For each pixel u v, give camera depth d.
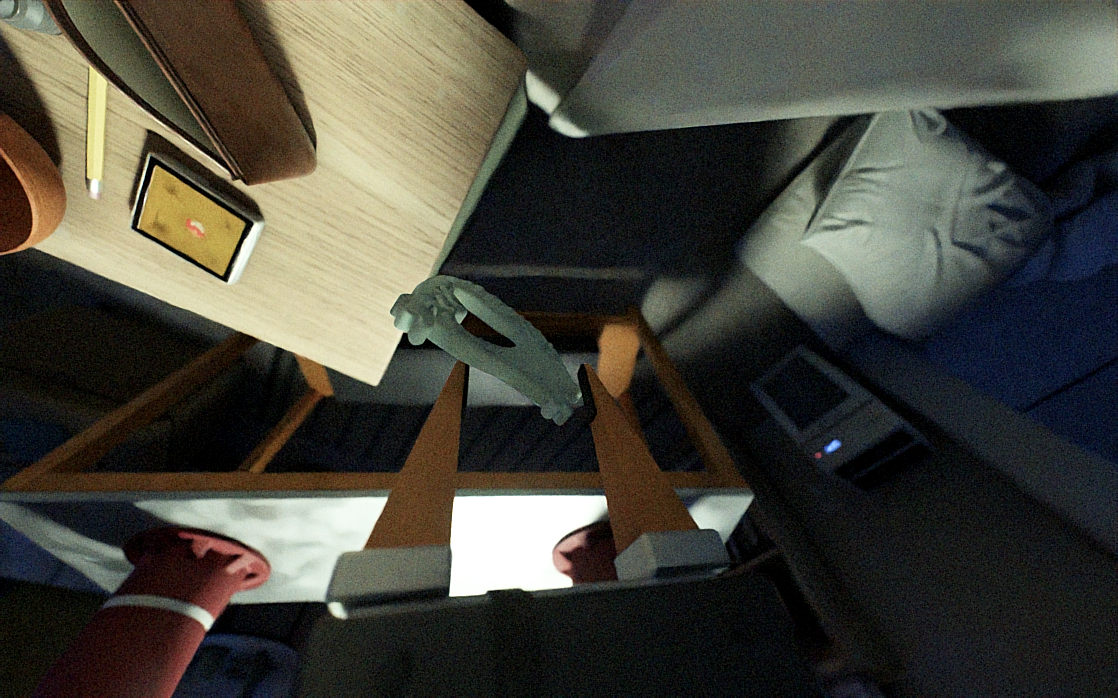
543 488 0.545
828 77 0.072
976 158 0.777
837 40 0.061
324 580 0.645
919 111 0.751
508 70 0.242
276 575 0.627
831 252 0.848
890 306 0.914
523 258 1.113
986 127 0.963
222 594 0.546
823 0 0.055
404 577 0.086
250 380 1.335
